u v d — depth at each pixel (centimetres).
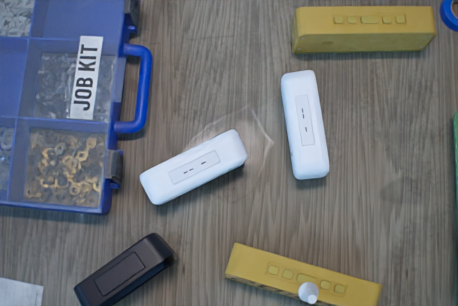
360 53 80.5
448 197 77.0
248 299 74.6
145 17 81.4
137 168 77.6
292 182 77.3
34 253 75.5
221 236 76.0
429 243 75.9
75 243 75.7
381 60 80.4
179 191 70.1
